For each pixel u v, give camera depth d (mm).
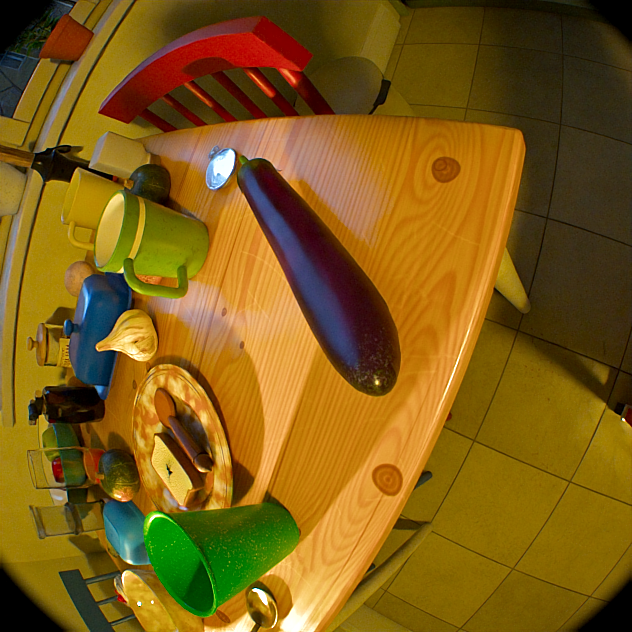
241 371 310
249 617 283
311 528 253
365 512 229
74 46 476
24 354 573
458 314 211
